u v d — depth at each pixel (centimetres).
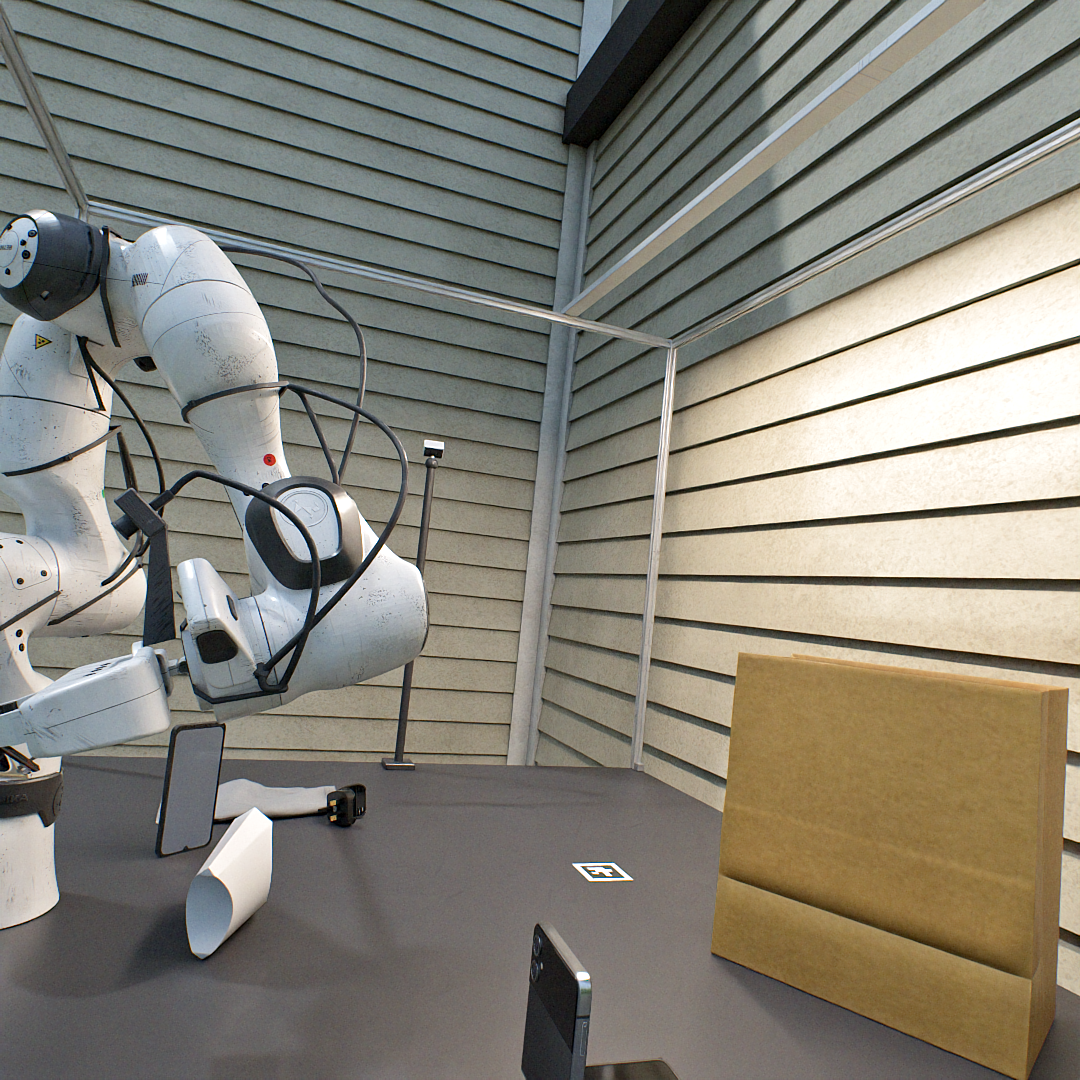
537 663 275.3
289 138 254.6
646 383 222.4
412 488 264.7
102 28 237.3
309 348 255.4
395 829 120.4
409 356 266.1
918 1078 66.9
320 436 71.7
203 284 70.8
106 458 233.6
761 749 87.7
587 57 292.5
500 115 281.1
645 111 248.2
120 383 235.8
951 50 130.4
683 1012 74.0
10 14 228.5
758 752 87.8
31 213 73.2
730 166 194.1
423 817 128.1
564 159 288.6
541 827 129.2
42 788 80.6
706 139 208.3
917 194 133.5
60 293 73.1
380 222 264.2
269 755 246.7
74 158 233.6
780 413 162.3
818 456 149.5
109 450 233.2
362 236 262.5
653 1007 74.4
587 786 161.4
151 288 70.9
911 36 86.5
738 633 168.2
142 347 83.4
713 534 182.2
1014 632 107.3
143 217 150.4
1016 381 112.1
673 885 108.1
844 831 80.5
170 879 92.9
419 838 117.2
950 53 130.5
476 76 277.6
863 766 80.3
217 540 243.7
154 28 241.7
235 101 249.9
